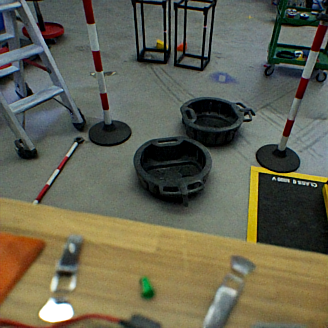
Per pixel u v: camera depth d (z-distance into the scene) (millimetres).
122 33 3501
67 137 2063
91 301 412
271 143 2148
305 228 1617
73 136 2075
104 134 2046
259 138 2183
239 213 1670
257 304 423
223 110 2283
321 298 434
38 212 515
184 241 490
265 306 421
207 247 484
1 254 447
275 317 411
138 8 4213
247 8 4520
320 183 1875
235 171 1915
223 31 3745
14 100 2355
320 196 1794
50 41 3216
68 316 395
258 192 1788
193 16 4100
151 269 451
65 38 3298
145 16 3984
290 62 2755
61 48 3104
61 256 458
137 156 1719
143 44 3136
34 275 434
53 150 1958
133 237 490
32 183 1741
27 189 1706
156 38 3451
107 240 483
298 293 438
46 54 1821
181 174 1864
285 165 1937
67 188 1729
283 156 1957
